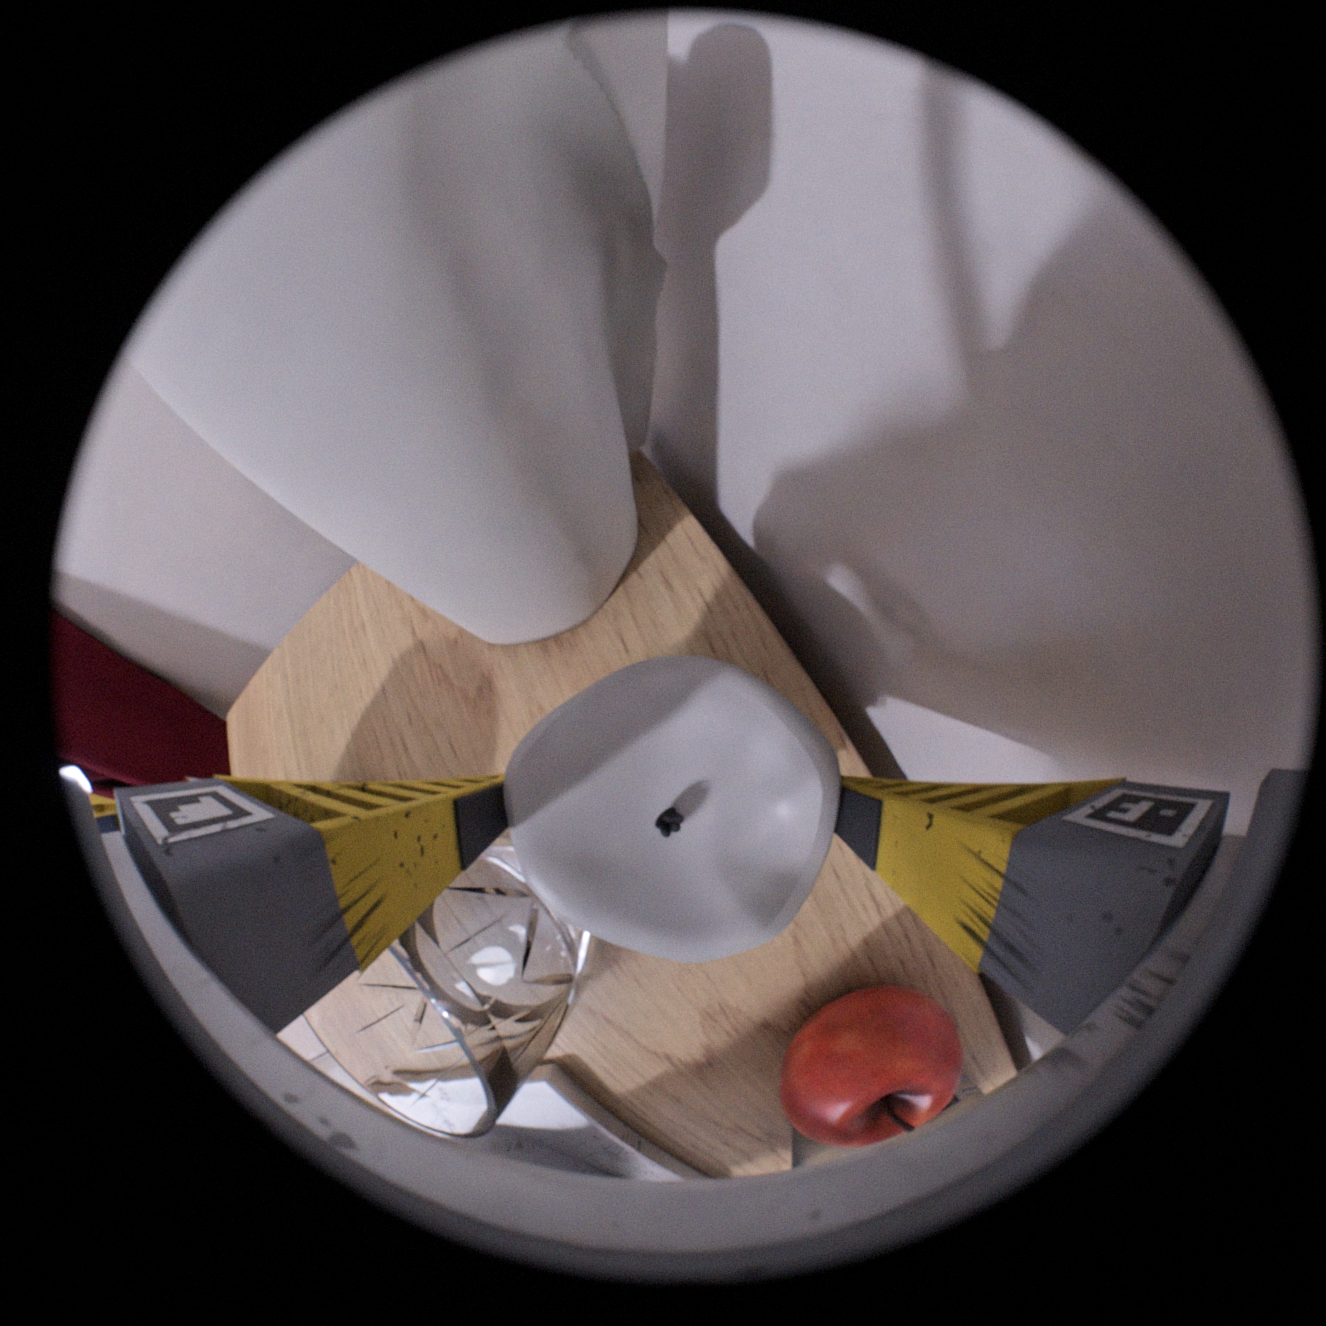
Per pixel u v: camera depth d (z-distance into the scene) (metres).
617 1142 0.070
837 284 0.051
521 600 0.125
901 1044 0.060
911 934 0.111
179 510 0.100
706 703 0.077
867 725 0.166
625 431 0.169
